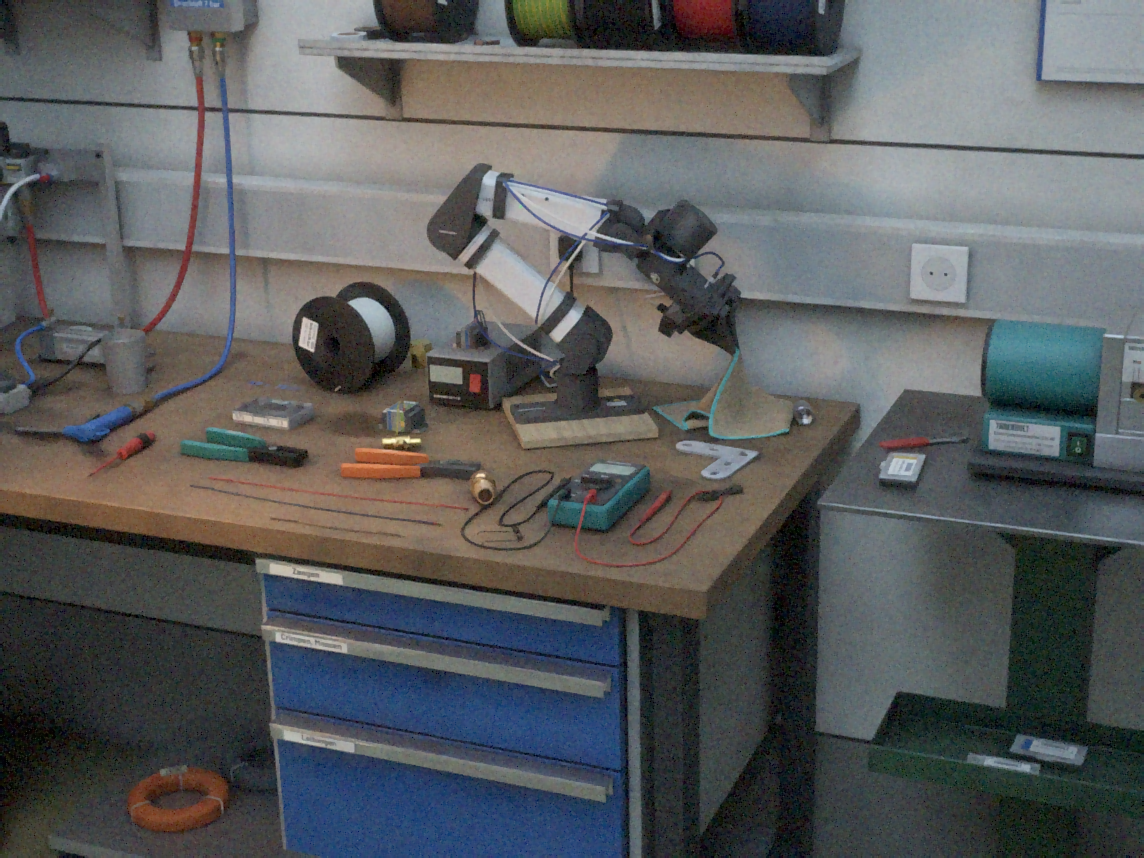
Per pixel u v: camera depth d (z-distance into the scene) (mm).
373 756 2504
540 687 2399
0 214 3101
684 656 2327
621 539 2368
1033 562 2467
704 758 2671
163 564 3536
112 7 3052
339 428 2802
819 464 2662
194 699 3616
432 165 3041
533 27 2722
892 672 3014
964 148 2709
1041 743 2497
